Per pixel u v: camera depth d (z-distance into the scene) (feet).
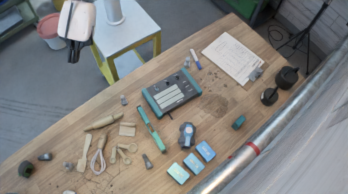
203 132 3.251
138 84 3.531
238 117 3.373
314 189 0.456
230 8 8.065
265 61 3.849
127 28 4.206
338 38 6.636
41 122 6.196
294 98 1.139
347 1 5.638
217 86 3.581
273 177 0.838
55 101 6.507
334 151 0.536
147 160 2.976
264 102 3.425
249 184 1.074
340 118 0.718
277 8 8.090
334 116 0.804
